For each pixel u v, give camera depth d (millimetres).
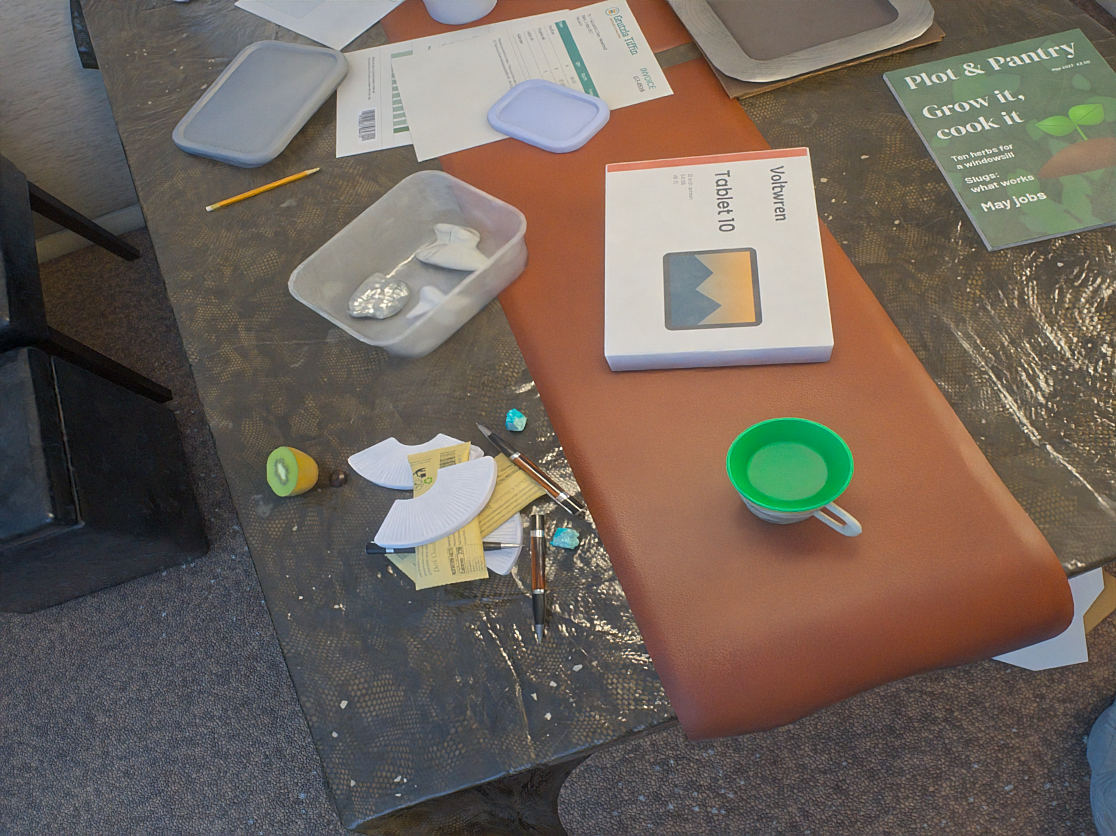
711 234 815
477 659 737
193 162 1067
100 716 1533
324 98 1051
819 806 1260
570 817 1318
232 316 948
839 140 897
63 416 1393
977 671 1298
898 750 1273
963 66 896
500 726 708
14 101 1613
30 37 1495
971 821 1214
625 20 1026
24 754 1529
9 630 1644
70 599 1613
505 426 828
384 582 783
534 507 787
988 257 808
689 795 1300
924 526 709
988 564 680
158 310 1918
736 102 943
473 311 891
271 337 926
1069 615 687
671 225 828
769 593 705
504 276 902
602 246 894
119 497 1422
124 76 1165
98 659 1582
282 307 941
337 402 875
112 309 1946
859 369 784
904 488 729
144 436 1601
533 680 720
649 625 713
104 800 1465
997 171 835
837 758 1284
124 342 1897
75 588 1560
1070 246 796
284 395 891
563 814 1322
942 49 923
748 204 822
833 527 699
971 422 744
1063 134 838
